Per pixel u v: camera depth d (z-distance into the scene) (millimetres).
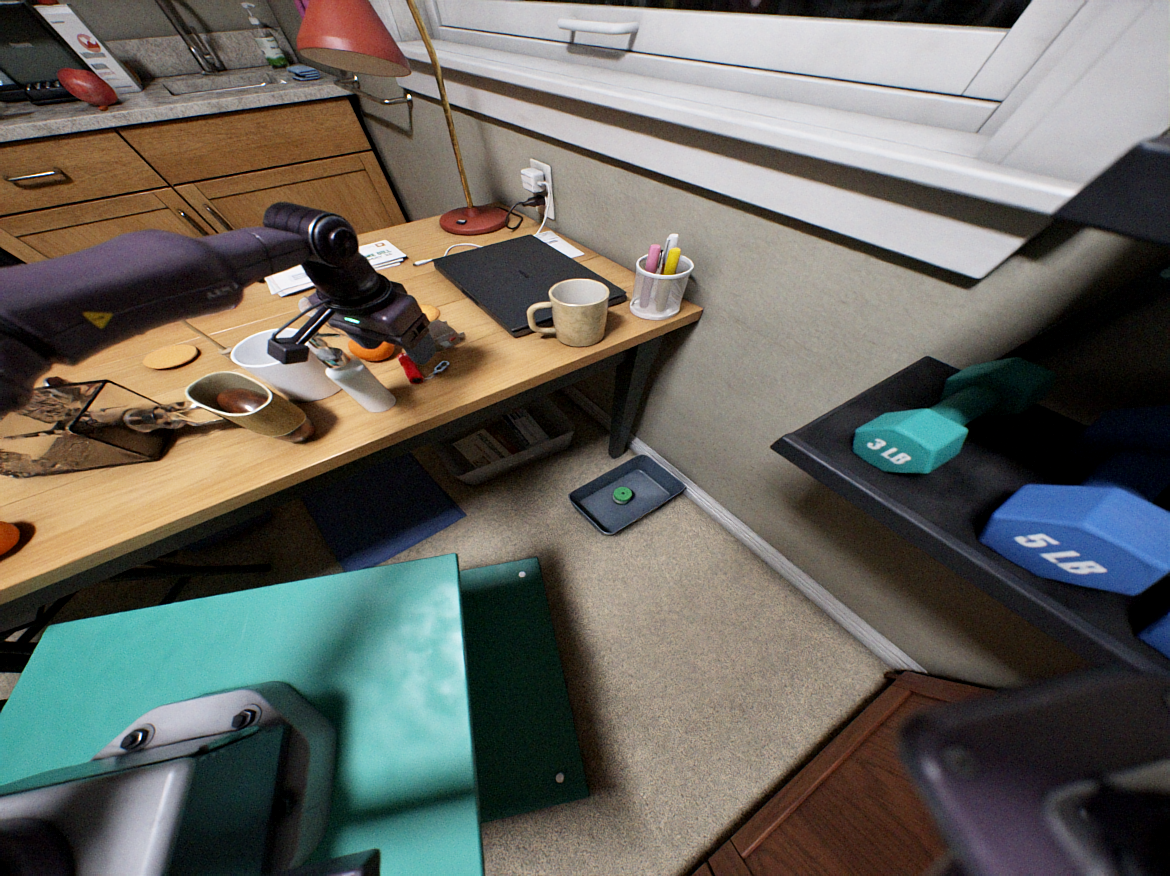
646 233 623
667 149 485
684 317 620
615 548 1080
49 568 381
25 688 422
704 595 996
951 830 62
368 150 1332
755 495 888
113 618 465
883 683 868
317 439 476
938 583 623
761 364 614
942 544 263
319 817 340
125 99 1071
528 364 553
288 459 457
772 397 642
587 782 777
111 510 420
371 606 467
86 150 1015
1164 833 55
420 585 481
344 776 370
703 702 855
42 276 178
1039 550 242
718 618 961
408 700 407
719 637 934
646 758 798
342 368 420
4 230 1057
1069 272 302
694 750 804
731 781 772
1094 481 262
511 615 966
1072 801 61
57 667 434
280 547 1106
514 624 953
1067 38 277
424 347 448
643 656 913
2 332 168
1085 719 68
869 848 524
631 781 776
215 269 231
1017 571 260
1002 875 57
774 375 607
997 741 66
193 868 250
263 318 642
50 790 252
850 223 384
